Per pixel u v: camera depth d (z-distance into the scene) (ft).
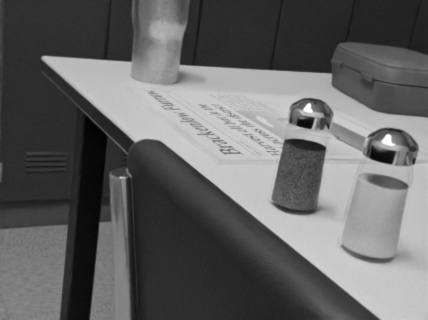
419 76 2.965
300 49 7.608
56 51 6.353
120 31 6.568
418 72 2.960
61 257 6.390
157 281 1.380
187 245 1.179
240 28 7.162
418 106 3.023
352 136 2.431
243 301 0.997
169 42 2.899
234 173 1.862
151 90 2.719
